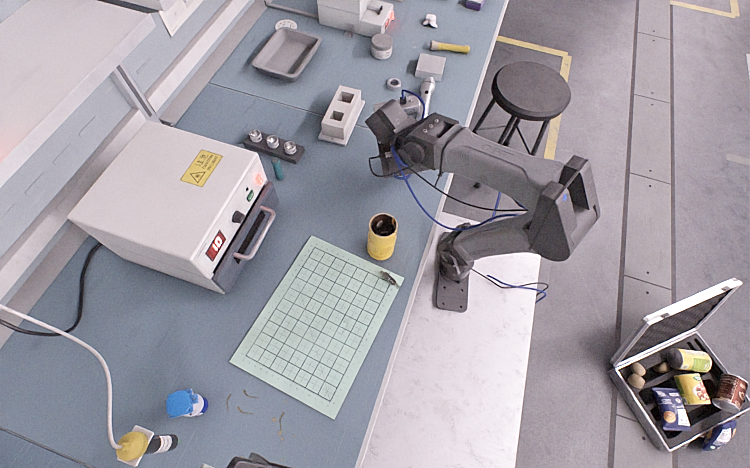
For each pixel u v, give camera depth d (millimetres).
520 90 1436
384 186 875
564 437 1365
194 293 749
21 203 675
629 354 1411
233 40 1085
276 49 1062
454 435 743
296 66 1036
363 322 732
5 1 559
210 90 992
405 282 773
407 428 746
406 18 1149
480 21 1154
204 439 639
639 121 2055
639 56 2292
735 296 1625
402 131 635
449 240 761
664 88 2176
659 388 1372
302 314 735
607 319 1562
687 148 1984
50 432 637
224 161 677
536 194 503
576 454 1342
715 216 1802
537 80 1461
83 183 758
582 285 1625
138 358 693
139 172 661
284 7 1141
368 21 1068
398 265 789
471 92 1018
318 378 684
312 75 1028
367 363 701
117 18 573
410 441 736
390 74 1039
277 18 1130
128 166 666
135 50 796
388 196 864
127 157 675
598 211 541
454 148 568
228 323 726
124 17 575
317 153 912
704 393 1322
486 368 801
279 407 664
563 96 1431
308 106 978
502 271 900
